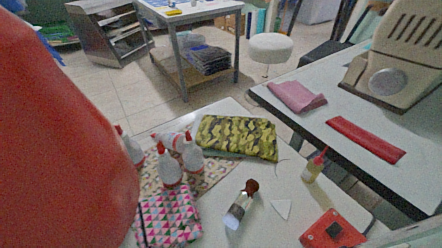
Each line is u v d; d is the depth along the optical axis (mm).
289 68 2352
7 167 52
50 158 60
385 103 577
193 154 391
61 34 2753
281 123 1627
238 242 332
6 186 52
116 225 87
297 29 3445
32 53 58
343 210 367
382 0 1622
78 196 68
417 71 494
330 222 323
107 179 80
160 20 1511
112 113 1796
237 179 423
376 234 336
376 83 542
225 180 422
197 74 1941
